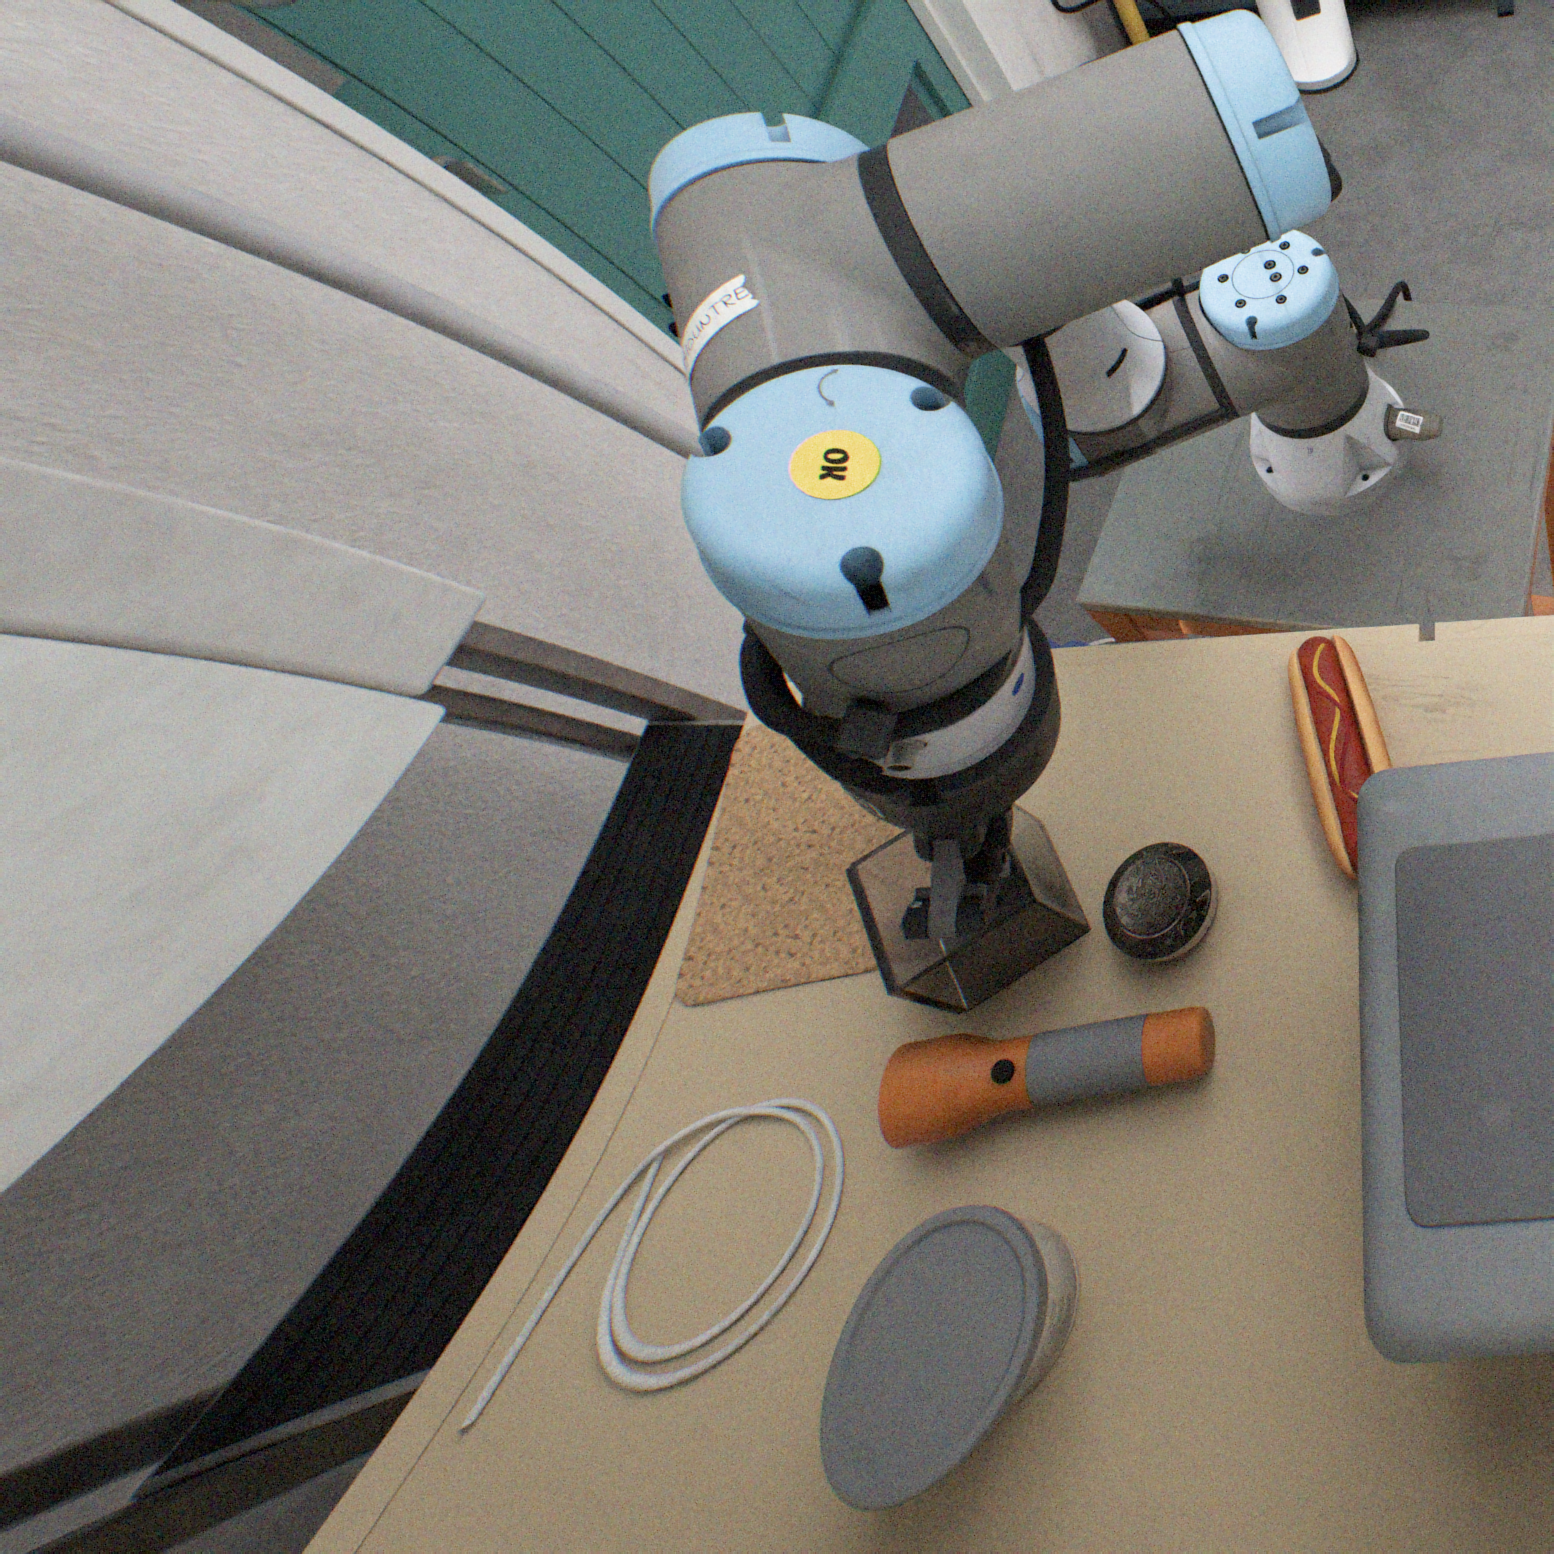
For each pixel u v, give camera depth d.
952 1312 0.495
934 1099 0.554
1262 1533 0.497
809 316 0.279
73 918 0.157
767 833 0.684
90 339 0.798
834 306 0.283
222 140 0.857
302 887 0.170
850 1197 0.580
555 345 1.014
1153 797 0.665
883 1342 0.494
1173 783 0.668
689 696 0.930
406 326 0.913
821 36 1.559
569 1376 0.569
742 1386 0.553
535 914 0.971
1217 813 0.655
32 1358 0.813
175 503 0.164
